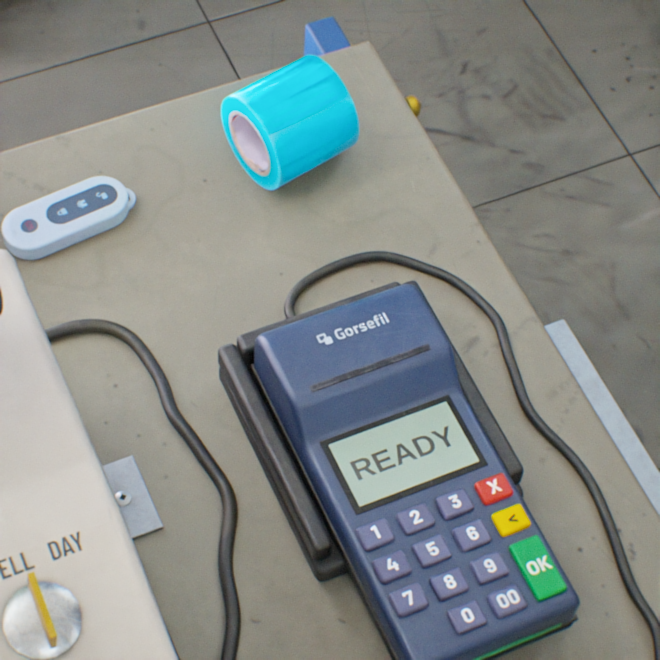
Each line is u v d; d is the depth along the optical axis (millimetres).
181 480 781
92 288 838
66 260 847
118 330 818
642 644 746
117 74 2139
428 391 759
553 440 797
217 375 814
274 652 737
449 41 2196
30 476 585
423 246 862
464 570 715
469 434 751
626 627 751
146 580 575
